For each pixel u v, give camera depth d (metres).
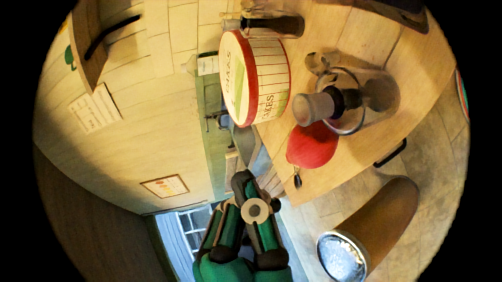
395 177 0.806
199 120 0.968
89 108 0.501
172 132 0.958
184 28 0.476
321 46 0.217
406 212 0.524
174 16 0.416
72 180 0.782
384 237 0.462
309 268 2.244
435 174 0.447
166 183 1.523
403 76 0.110
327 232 0.659
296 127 0.238
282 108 0.358
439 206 0.345
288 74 0.312
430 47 0.053
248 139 1.029
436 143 0.447
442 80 0.054
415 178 0.632
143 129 0.827
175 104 0.789
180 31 0.480
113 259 0.884
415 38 0.070
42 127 0.257
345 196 1.372
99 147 0.742
